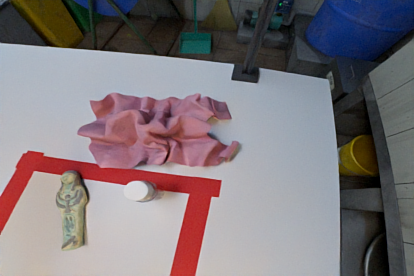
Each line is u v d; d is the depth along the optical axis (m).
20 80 0.415
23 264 0.257
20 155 0.334
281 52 1.516
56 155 0.339
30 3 0.981
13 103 0.385
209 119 0.390
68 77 0.424
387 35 0.959
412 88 0.526
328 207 0.322
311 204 0.324
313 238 0.298
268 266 0.277
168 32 1.563
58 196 0.287
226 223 0.304
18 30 0.971
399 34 0.960
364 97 0.771
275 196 0.328
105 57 0.458
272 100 0.420
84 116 0.379
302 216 0.314
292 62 1.270
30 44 1.065
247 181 0.338
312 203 0.324
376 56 1.161
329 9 1.016
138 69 0.443
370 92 0.702
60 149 0.344
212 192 0.326
